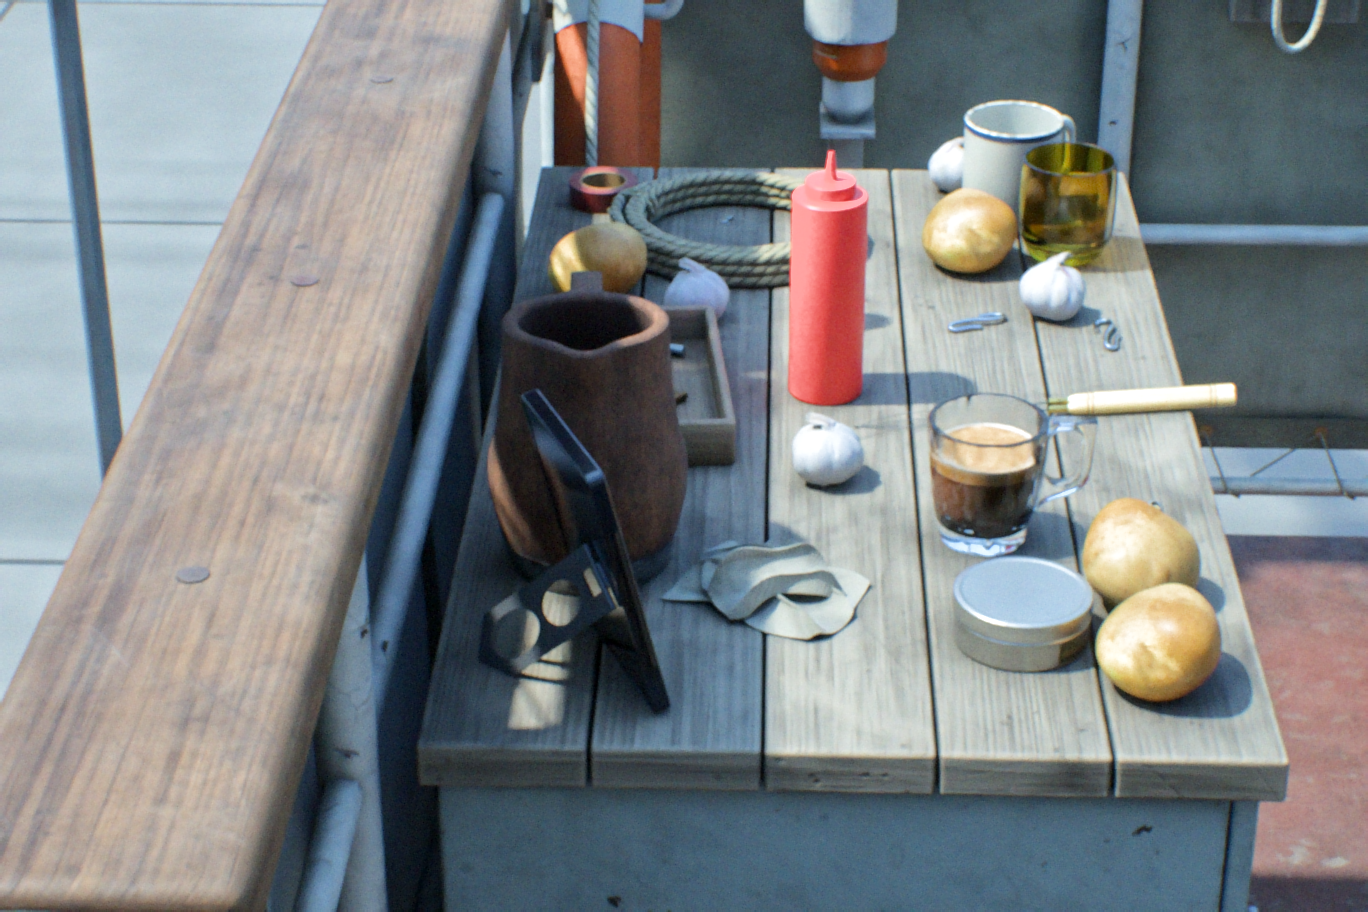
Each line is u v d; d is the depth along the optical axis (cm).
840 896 171.7
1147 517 178.1
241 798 101.7
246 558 117.2
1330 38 315.0
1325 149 321.5
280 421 128.5
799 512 191.2
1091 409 203.8
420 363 219.9
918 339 215.8
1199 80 317.5
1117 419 203.7
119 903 96.9
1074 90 318.3
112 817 100.6
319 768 164.6
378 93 166.9
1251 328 331.1
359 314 138.9
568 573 168.1
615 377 173.9
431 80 168.9
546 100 316.4
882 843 169.7
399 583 184.6
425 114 163.8
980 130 231.2
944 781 165.7
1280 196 324.4
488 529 189.1
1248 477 337.4
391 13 180.0
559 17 252.7
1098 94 318.5
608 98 250.0
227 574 116.0
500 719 168.2
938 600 180.7
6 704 107.5
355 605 159.3
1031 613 172.6
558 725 167.6
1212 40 315.1
